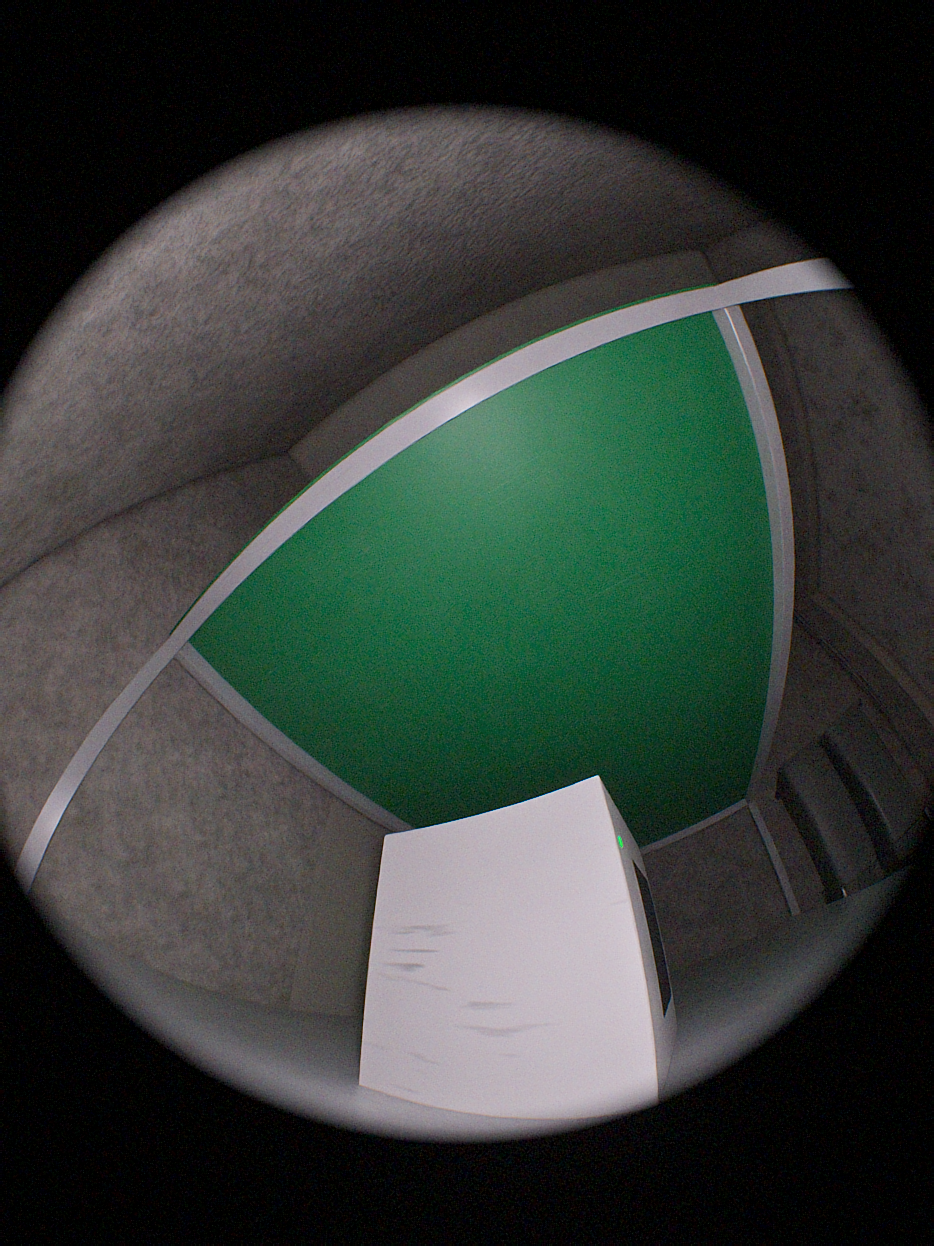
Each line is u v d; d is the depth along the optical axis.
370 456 0.419
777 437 0.358
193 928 0.402
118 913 0.270
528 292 1.220
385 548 0.530
